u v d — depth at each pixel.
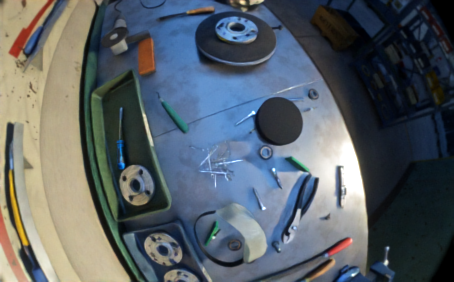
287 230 0.314
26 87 0.136
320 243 0.308
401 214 0.656
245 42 0.349
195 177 0.352
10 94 0.092
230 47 0.359
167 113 0.379
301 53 0.402
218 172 0.346
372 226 0.895
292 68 0.392
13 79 0.094
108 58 0.426
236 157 0.357
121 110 0.371
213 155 0.359
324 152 0.350
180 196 0.346
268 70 0.392
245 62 0.354
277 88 0.382
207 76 0.393
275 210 0.333
